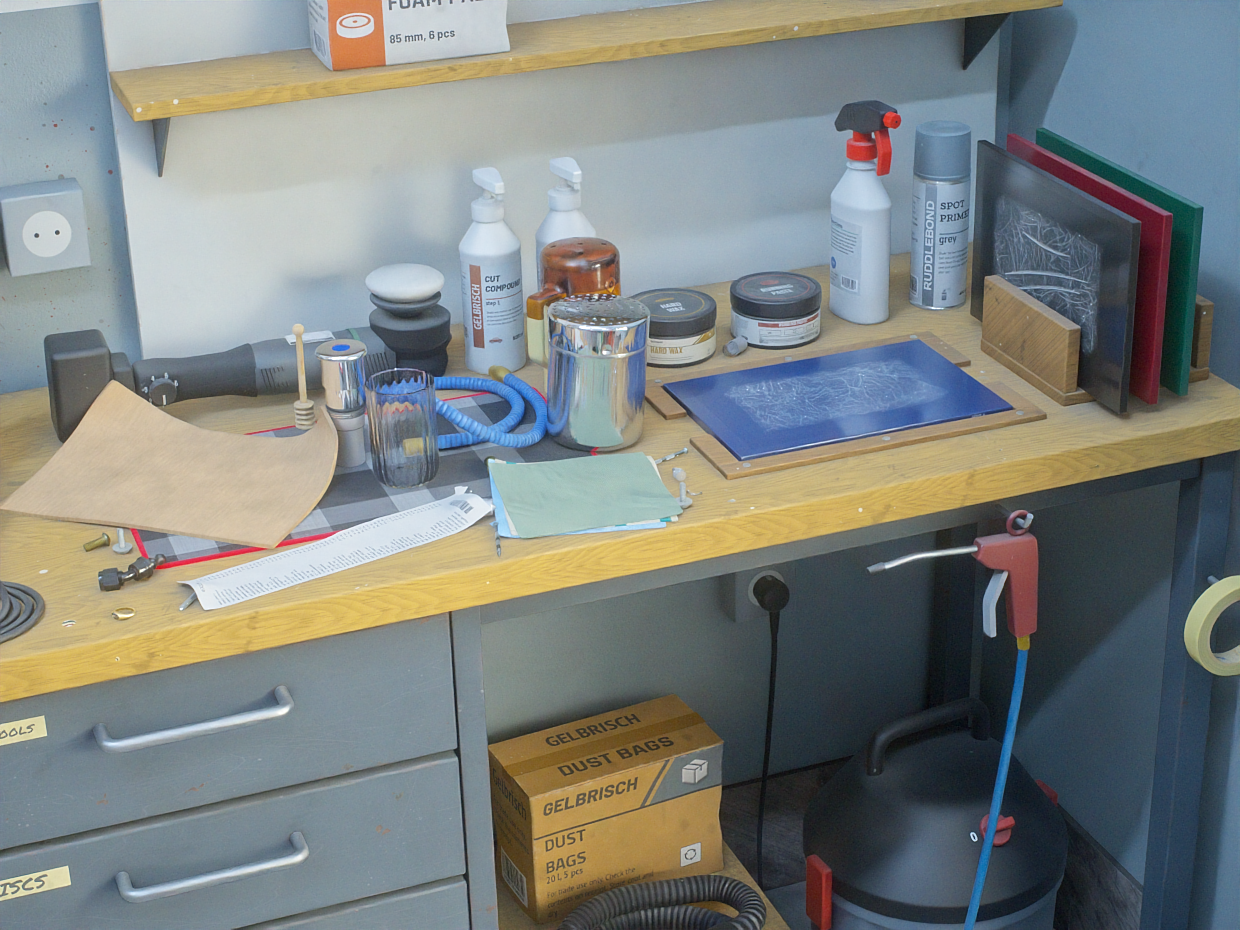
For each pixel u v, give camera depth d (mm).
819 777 2987
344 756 2024
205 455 2188
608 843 2675
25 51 2250
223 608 1917
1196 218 2161
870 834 2566
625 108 2483
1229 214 2312
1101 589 2691
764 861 3009
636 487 2106
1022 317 2305
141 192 2320
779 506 2070
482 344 2359
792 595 2787
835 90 2570
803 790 2986
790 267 2640
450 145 2424
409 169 2418
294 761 2007
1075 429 2209
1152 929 2537
